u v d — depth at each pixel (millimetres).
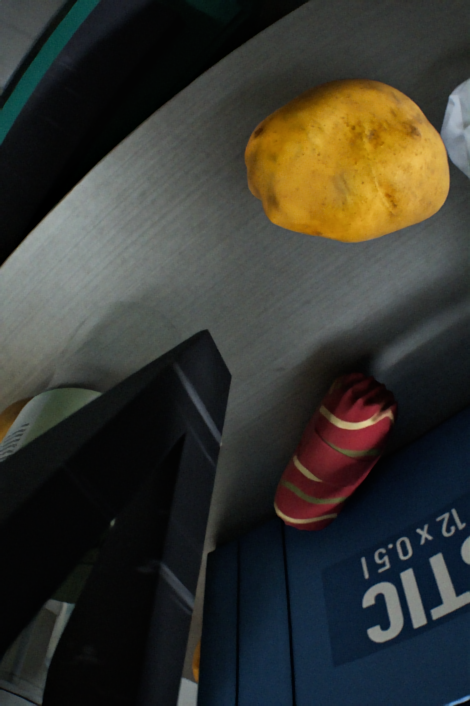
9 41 219
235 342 267
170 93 821
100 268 247
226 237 237
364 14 175
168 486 62
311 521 261
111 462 52
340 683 191
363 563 246
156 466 59
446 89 191
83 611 56
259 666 232
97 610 55
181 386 67
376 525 262
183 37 751
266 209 173
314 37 184
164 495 61
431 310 253
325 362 272
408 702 158
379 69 190
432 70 187
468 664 155
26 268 247
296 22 180
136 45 679
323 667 206
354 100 152
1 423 245
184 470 64
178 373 67
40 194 818
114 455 52
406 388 279
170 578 56
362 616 217
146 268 246
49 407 159
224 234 237
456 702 144
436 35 176
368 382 253
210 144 214
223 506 332
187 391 68
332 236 177
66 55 682
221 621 281
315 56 189
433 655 171
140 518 61
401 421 292
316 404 286
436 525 230
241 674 234
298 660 219
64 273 248
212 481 70
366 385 248
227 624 276
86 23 651
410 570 220
